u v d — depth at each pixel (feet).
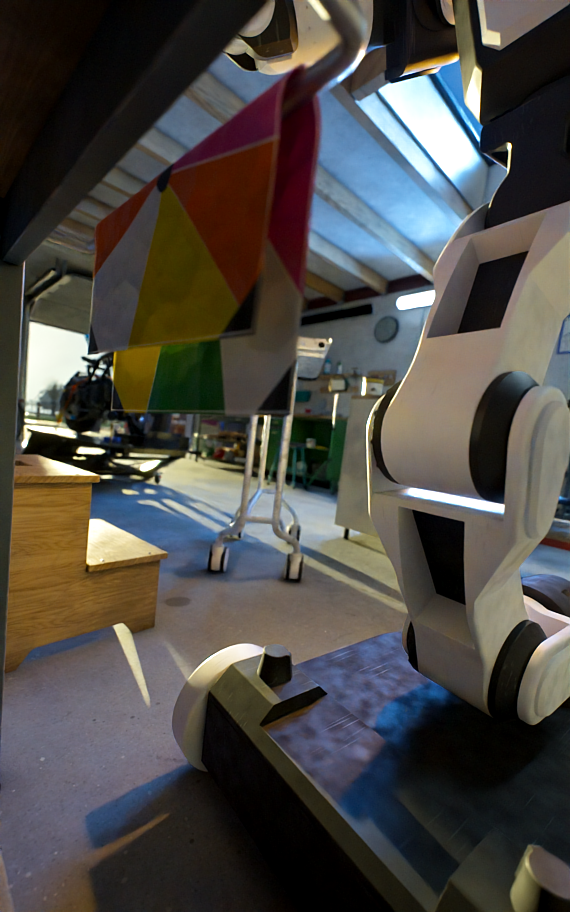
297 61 1.975
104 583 3.115
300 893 1.347
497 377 1.265
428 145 8.163
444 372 1.389
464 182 9.385
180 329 1.014
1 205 1.549
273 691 1.768
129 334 1.223
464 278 1.610
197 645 3.296
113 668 2.875
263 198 0.801
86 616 3.049
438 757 1.661
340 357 16.355
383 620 4.146
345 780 1.418
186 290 0.998
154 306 1.109
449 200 9.162
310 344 4.132
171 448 9.543
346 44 0.676
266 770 1.514
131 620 3.341
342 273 14.526
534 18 1.399
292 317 0.875
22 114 1.103
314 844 1.301
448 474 1.330
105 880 1.552
